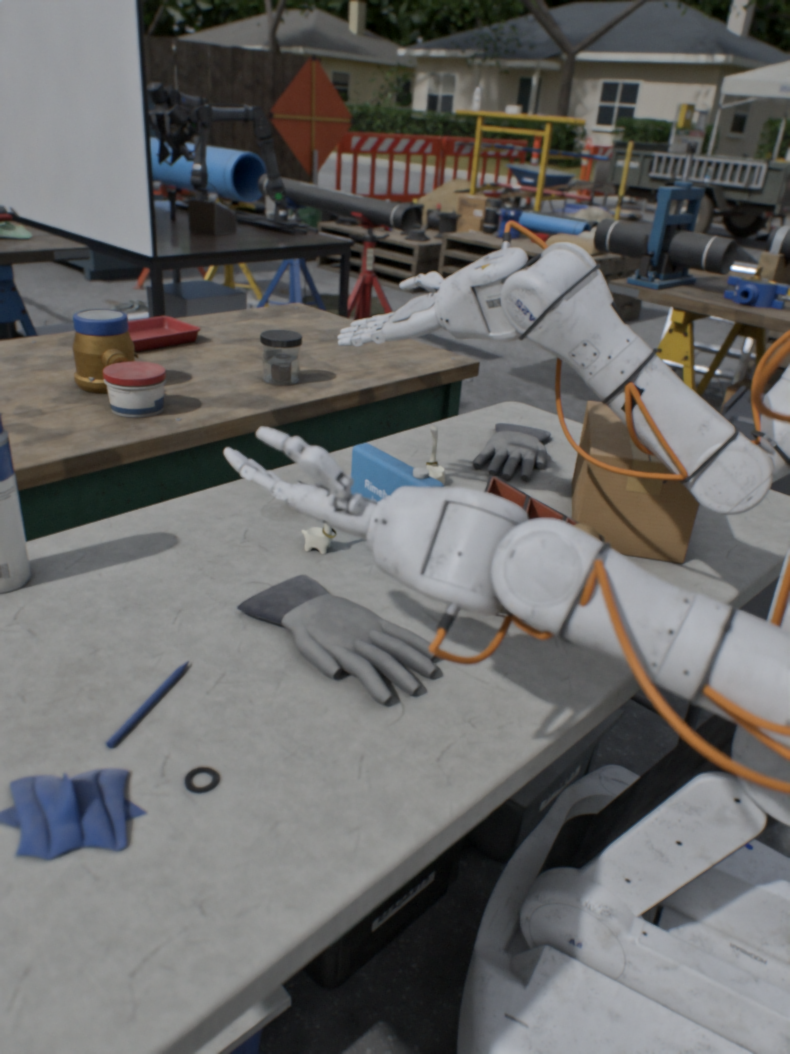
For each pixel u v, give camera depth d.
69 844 0.645
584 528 1.019
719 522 1.286
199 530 1.138
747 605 2.212
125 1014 0.537
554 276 0.914
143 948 0.579
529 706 0.849
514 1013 0.943
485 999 0.957
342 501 0.706
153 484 1.357
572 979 0.986
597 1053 0.909
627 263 5.806
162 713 0.798
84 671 0.847
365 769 0.751
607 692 0.881
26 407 1.348
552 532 0.629
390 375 1.660
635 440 0.952
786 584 0.705
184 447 1.325
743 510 0.914
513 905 1.137
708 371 3.541
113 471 1.293
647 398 0.916
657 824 0.926
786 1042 0.908
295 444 0.685
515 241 5.981
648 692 0.535
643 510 1.126
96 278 6.025
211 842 0.665
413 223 4.152
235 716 0.802
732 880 1.062
